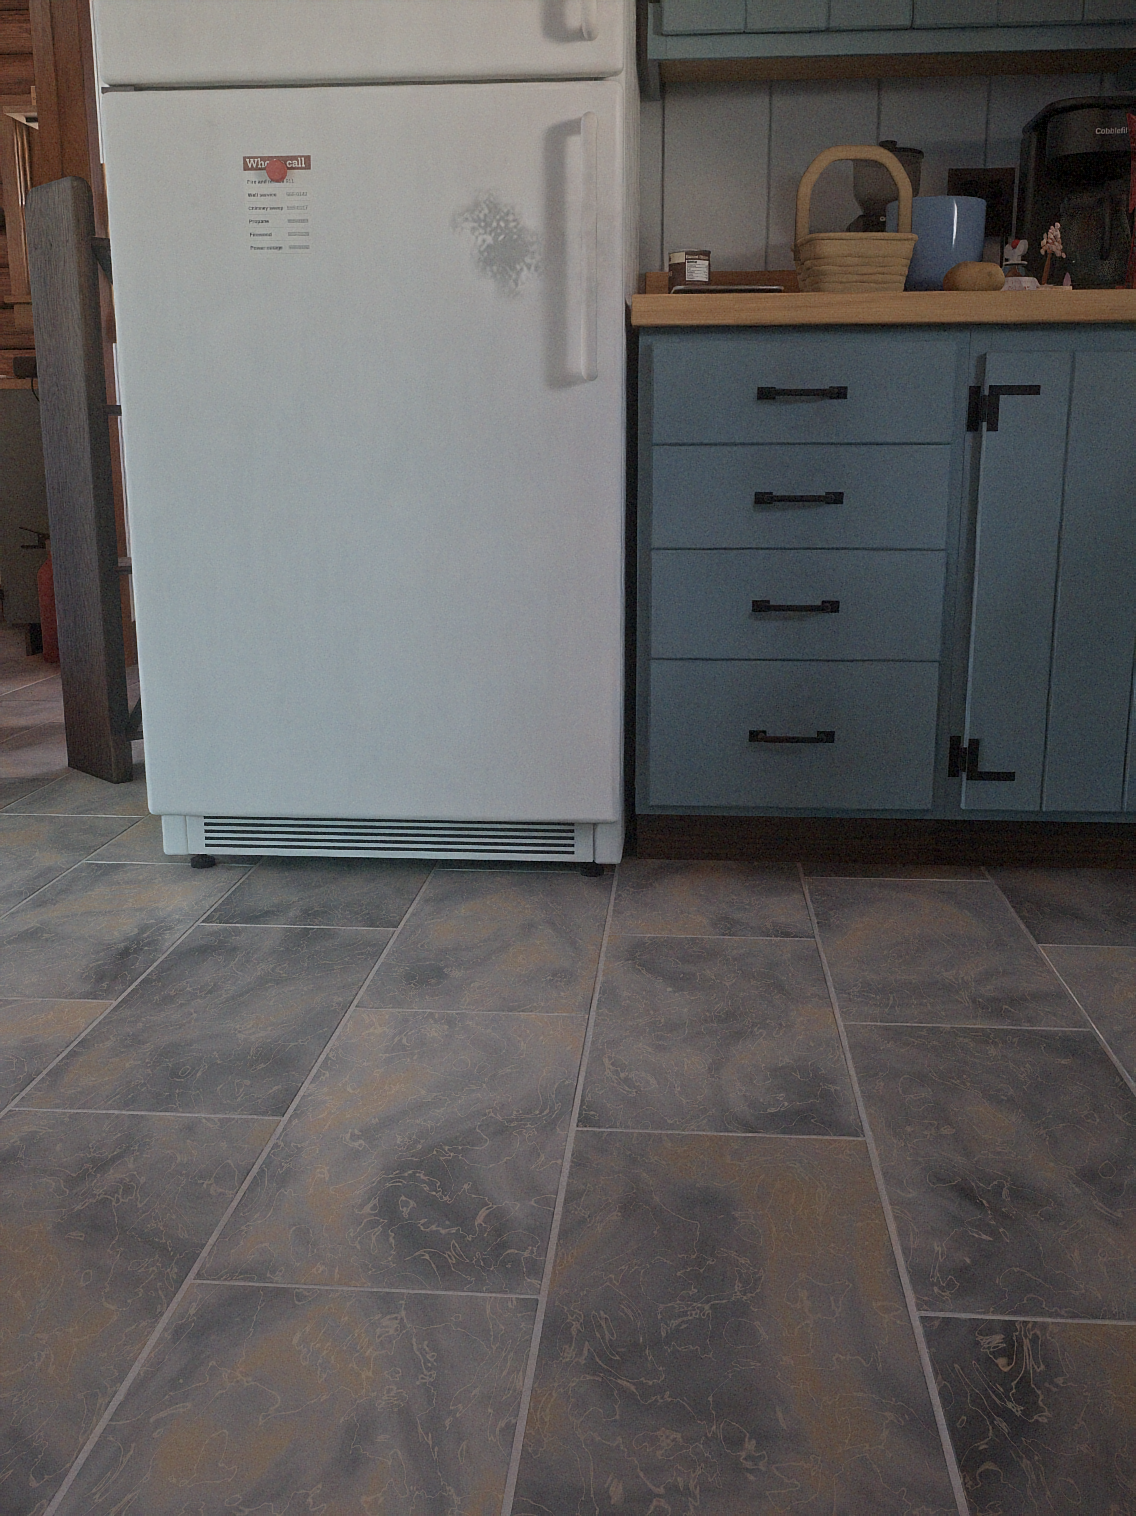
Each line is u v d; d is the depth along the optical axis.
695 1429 1.048
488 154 2.066
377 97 2.061
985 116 2.670
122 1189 1.387
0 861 2.476
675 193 2.743
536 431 2.143
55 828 2.687
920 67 2.596
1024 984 1.903
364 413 2.158
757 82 2.690
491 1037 1.738
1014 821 2.412
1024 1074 1.633
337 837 2.363
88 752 3.107
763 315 2.163
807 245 2.222
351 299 2.124
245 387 2.164
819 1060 1.671
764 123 2.704
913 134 2.687
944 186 2.702
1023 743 2.292
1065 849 2.415
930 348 2.176
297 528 2.203
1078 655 2.255
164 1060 1.676
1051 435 2.189
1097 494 2.202
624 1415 1.063
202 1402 1.078
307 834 2.366
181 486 2.204
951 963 1.980
